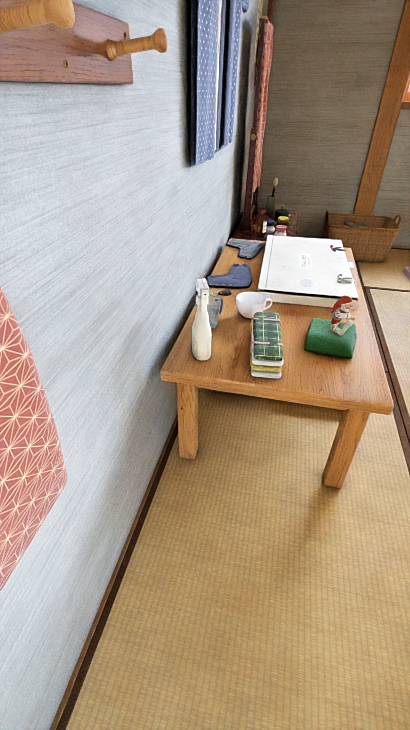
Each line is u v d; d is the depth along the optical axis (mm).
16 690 620
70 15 339
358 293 1464
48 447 409
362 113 2660
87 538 812
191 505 1178
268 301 1404
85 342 678
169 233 1073
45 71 451
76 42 503
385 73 2513
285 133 2831
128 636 897
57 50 468
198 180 1312
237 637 897
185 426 1226
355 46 2470
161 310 1102
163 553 1056
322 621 926
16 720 634
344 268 1544
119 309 805
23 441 367
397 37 2394
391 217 2995
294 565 1033
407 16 2332
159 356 1149
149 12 747
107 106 639
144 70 761
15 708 626
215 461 1318
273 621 925
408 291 2443
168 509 1166
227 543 1081
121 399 890
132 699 806
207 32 1003
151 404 1138
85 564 822
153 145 863
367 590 984
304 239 1839
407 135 2674
